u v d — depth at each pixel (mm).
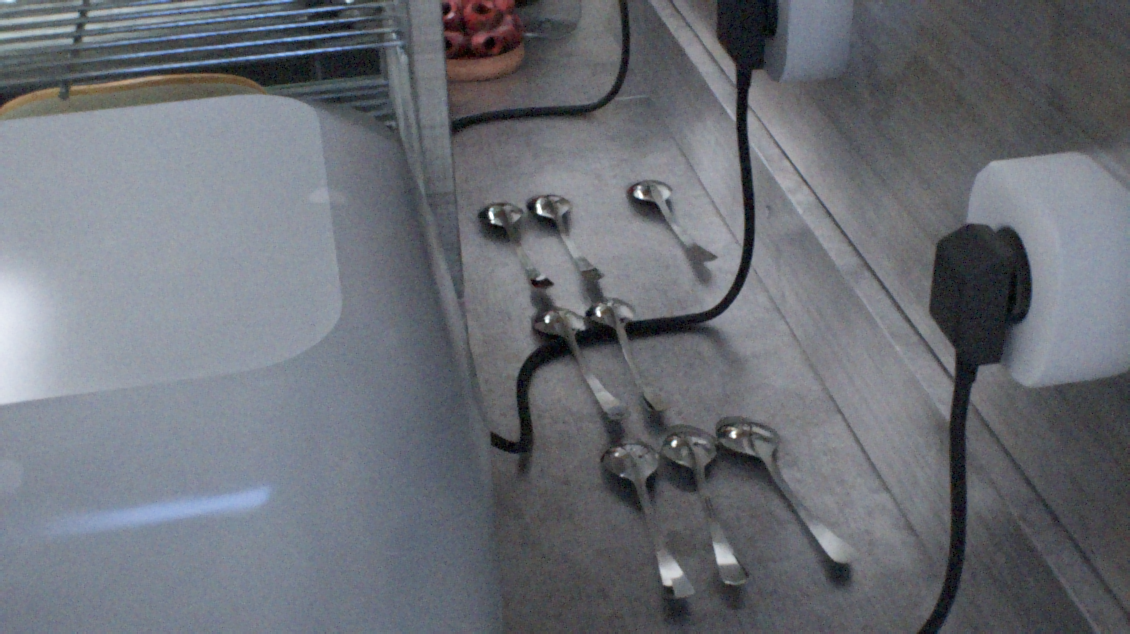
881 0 789
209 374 394
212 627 387
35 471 376
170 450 381
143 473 377
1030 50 632
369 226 474
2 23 1010
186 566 381
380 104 943
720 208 1107
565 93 1311
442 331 435
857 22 828
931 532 771
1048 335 569
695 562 782
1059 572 636
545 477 848
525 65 1369
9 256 453
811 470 845
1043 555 646
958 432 633
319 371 400
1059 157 597
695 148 1158
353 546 393
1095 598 621
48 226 469
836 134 885
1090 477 629
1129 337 573
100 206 480
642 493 823
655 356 950
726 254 1059
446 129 681
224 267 443
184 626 385
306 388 395
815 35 835
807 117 934
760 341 961
